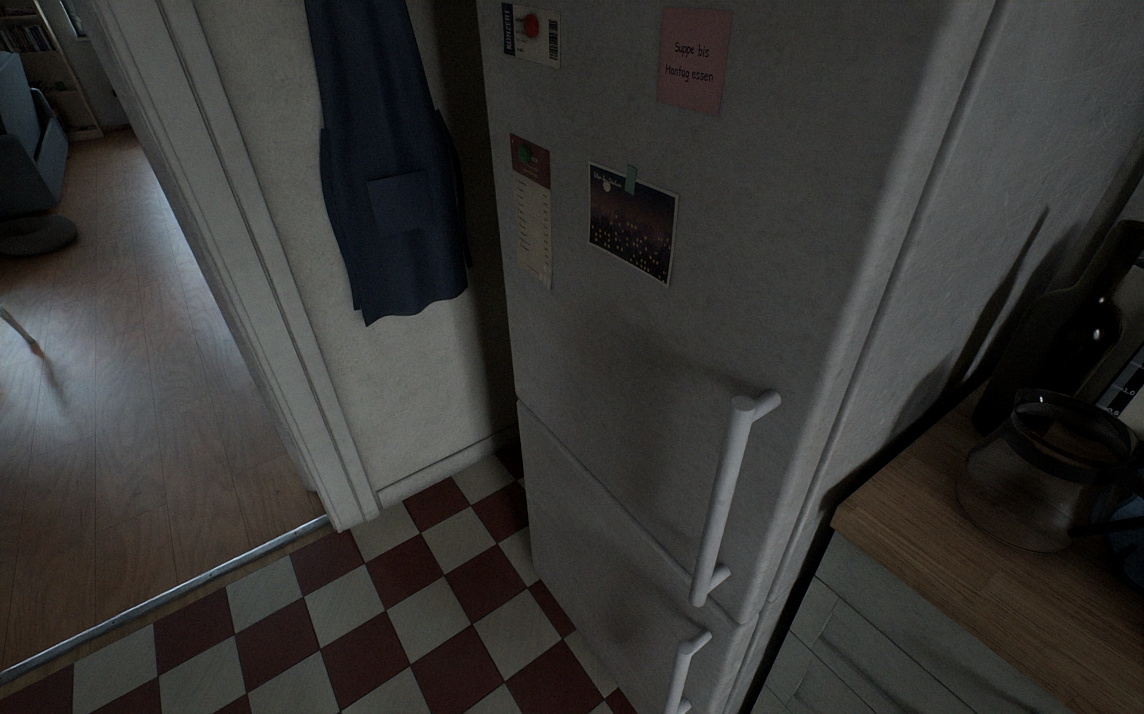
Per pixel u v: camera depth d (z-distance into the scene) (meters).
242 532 1.657
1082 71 0.463
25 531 1.672
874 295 0.429
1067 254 0.801
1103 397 0.656
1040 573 0.546
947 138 0.383
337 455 1.505
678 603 0.846
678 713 0.934
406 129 1.179
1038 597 0.526
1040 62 0.401
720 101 0.451
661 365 0.655
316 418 1.411
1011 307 0.749
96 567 1.568
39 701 1.285
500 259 1.533
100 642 1.395
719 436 0.612
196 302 2.780
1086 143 0.576
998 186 0.478
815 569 0.824
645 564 0.893
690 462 0.679
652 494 0.788
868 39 0.344
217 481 1.821
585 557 1.117
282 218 1.147
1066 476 0.510
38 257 3.234
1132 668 0.473
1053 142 0.509
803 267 0.443
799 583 0.804
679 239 0.550
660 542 0.822
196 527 1.674
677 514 0.750
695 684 0.902
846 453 0.608
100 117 5.558
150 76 0.909
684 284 0.569
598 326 0.742
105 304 2.777
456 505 1.728
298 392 1.347
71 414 2.103
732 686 0.932
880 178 0.368
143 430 2.025
